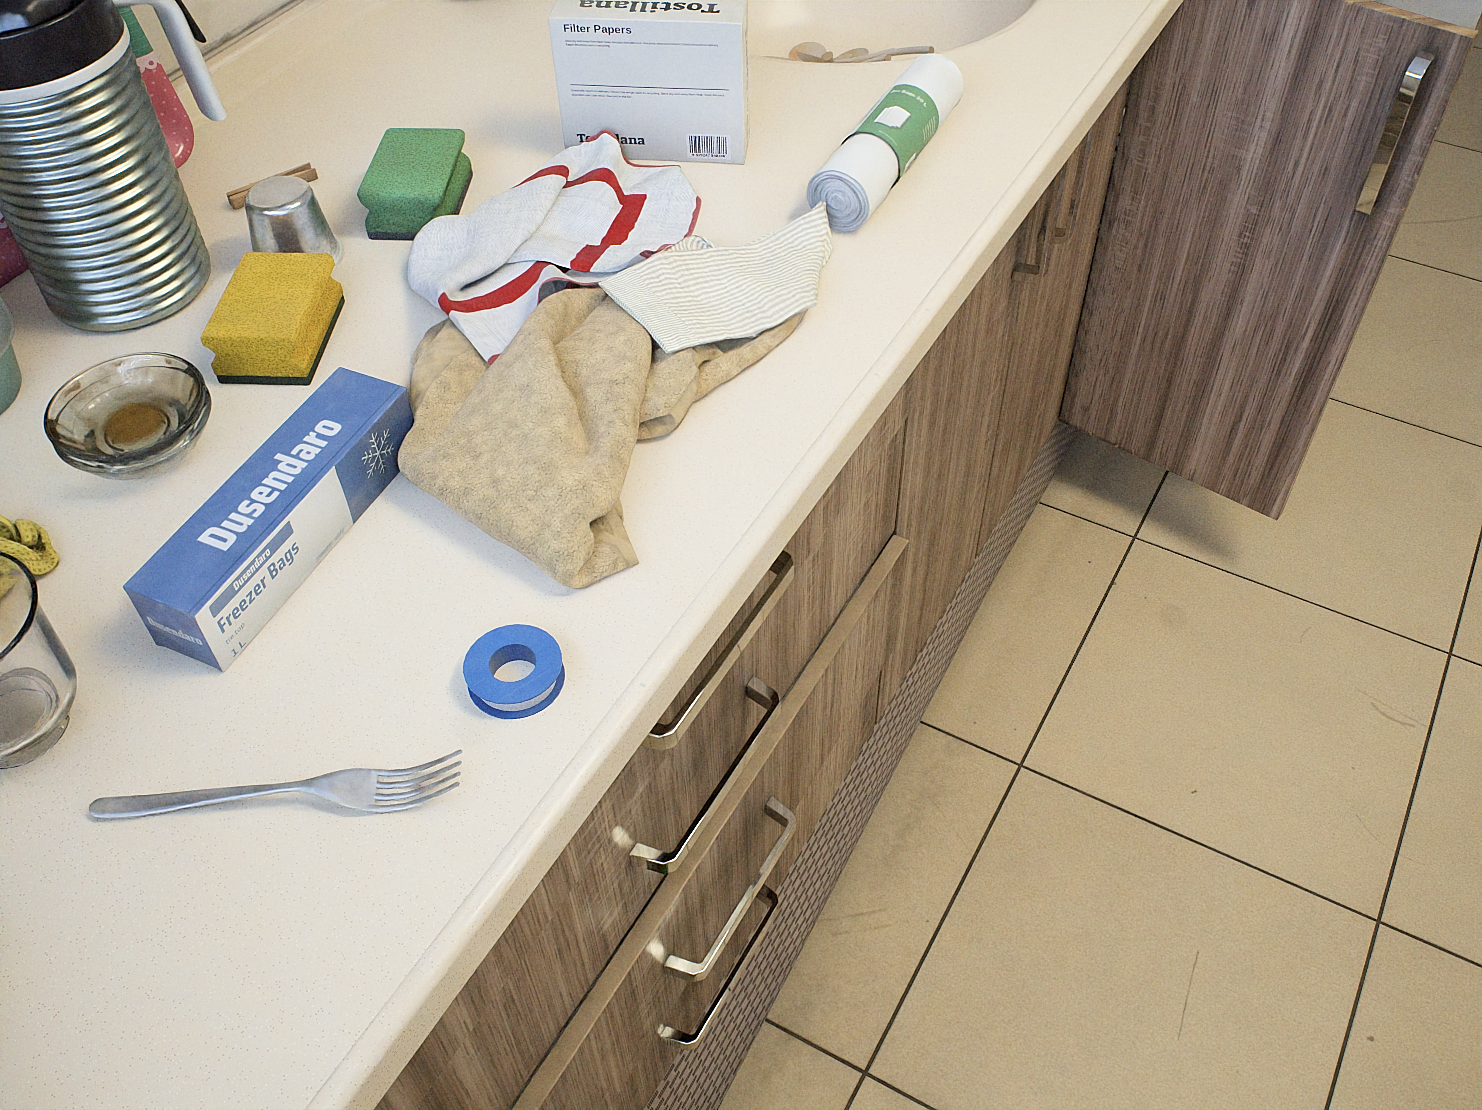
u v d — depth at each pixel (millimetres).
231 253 1001
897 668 1579
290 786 671
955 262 971
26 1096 580
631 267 908
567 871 859
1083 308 1786
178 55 897
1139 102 1547
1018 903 1586
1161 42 1484
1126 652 1833
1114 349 1796
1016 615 1881
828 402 876
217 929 633
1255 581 1917
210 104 919
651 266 907
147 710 720
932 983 1522
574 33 997
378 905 640
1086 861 1622
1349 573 1921
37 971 620
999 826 1656
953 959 1541
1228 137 1504
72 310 921
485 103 1140
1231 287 1623
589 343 858
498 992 831
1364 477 2051
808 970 1535
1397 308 2328
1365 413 2148
